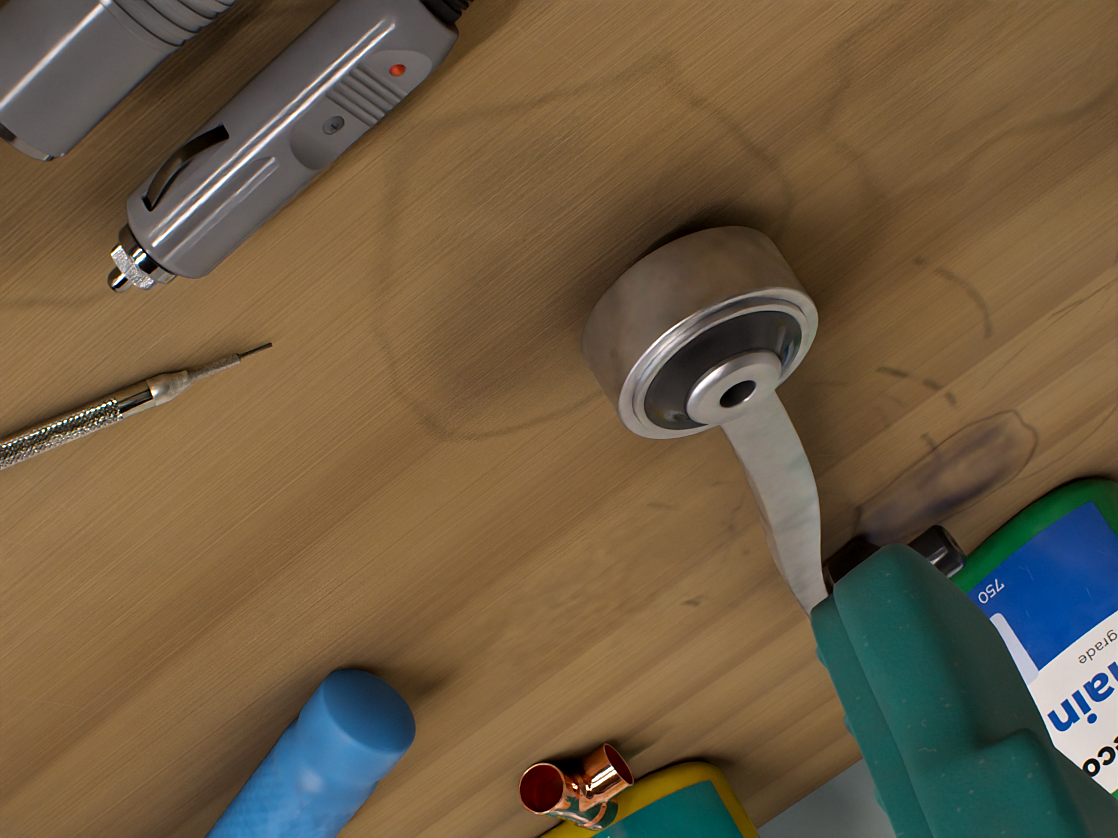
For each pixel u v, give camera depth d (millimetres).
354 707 536
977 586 688
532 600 568
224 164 337
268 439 440
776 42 406
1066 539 670
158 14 290
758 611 651
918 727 161
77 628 467
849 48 419
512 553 539
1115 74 477
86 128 303
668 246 433
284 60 334
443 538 514
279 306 403
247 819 557
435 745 620
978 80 452
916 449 604
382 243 402
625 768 688
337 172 377
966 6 426
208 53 335
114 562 452
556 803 692
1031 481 668
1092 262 555
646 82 398
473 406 469
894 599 169
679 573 599
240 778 575
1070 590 666
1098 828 150
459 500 502
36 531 427
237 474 446
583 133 402
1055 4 440
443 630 557
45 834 547
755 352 437
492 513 515
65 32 290
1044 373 601
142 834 575
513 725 635
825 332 518
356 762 535
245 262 387
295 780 543
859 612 171
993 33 439
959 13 427
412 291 420
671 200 436
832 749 805
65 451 409
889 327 532
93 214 355
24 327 371
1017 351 580
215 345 404
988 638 176
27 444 393
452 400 462
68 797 535
